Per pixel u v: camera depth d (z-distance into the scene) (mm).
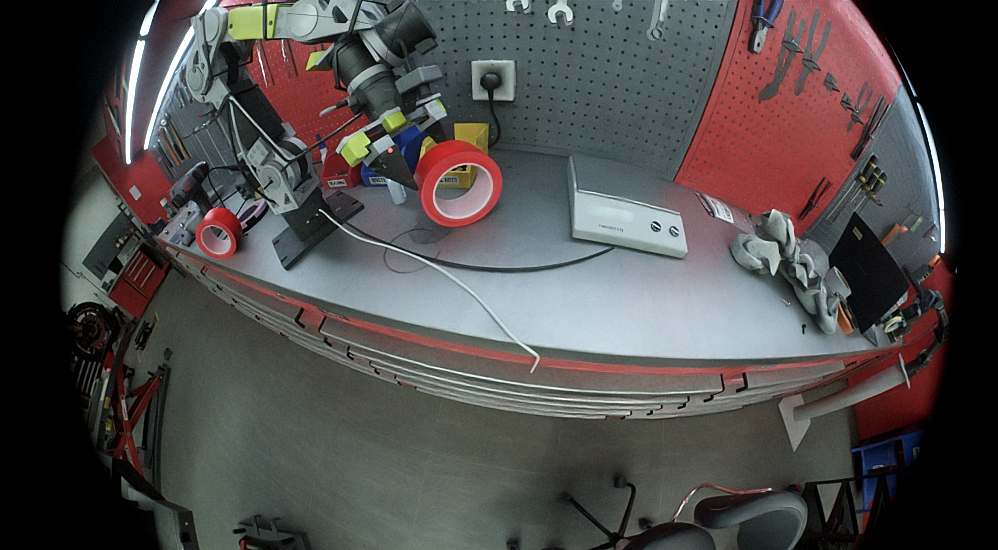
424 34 138
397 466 789
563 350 216
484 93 358
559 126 423
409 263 275
